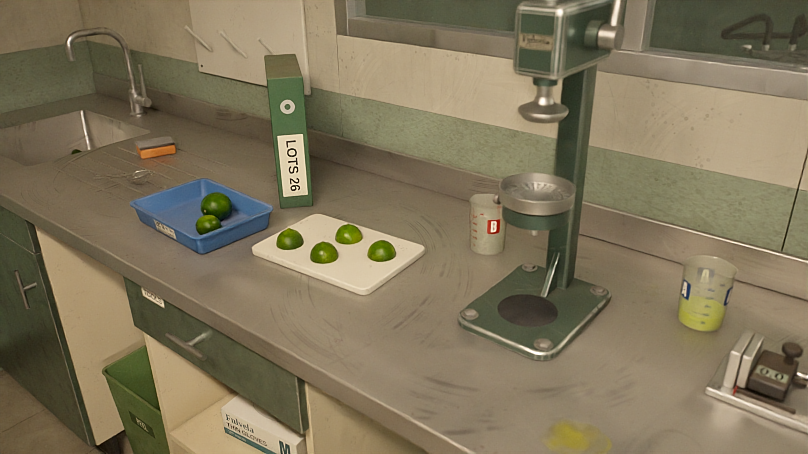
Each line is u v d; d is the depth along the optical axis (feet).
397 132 5.075
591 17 2.844
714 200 3.735
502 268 3.936
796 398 2.823
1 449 6.705
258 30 5.620
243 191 5.052
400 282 3.809
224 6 5.793
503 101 4.383
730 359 2.837
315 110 5.575
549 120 2.895
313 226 4.381
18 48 7.078
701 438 2.676
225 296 3.700
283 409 3.646
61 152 7.074
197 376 5.079
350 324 3.437
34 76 7.277
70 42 6.206
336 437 3.851
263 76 5.788
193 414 5.149
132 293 4.393
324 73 5.354
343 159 5.507
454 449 2.684
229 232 4.211
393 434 4.352
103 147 6.026
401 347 3.253
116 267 4.190
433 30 4.531
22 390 7.521
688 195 3.818
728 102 3.510
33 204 4.889
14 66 7.094
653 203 3.969
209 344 3.940
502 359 3.156
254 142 6.089
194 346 4.078
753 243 3.681
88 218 4.655
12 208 5.041
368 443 4.141
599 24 2.811
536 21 2.731
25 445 6.750
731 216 3.706
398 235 4.346
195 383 5.082
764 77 3.356
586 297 3.539
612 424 2.755
